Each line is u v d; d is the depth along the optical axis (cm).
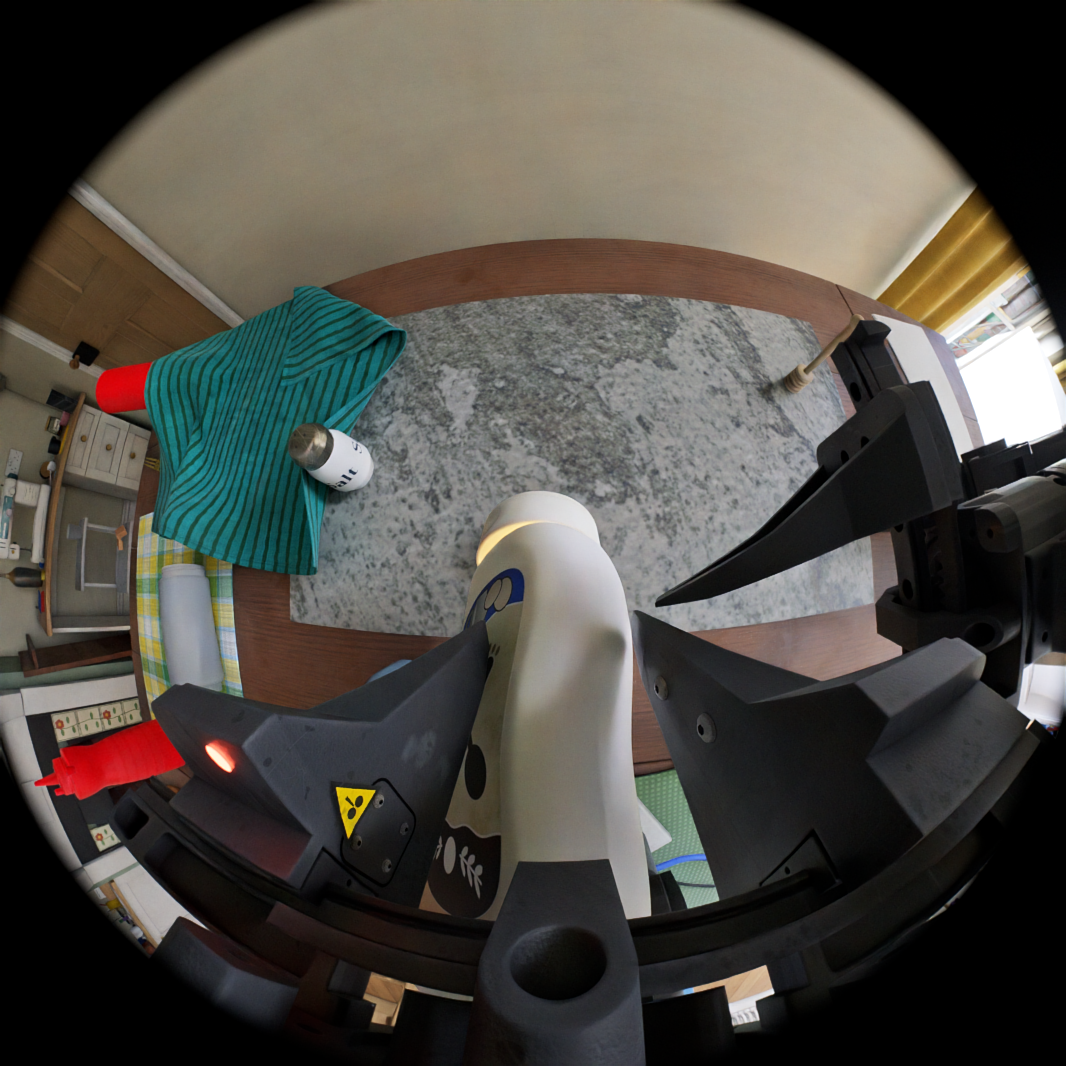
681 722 6.0
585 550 11.4
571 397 25.7
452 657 7.2
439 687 6.4
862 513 5.0
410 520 25.5
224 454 29.6
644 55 14.6
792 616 21.2
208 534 25.0
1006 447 7.7
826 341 24.2
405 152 35.2
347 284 31.4
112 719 68.5
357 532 25.9
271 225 42.7
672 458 24.1
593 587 10.2
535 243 29.2
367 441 27.1
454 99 25.2
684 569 22.9
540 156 39.0
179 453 30.0
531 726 7.2
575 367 26.0
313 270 60.9
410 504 25.7
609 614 9.8
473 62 18.0
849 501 5.3
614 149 35.9
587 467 24.7
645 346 25.7
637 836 5.7
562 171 42.5
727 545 22.7
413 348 28.1
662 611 22.6
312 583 25.8
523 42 14.5
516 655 8.7
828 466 8.1
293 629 25.5
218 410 30.9
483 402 26.4
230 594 26.6
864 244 36.0
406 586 24.8
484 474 25.4
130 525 97.8
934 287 27.8
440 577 24.7
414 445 26.5
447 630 24.0
